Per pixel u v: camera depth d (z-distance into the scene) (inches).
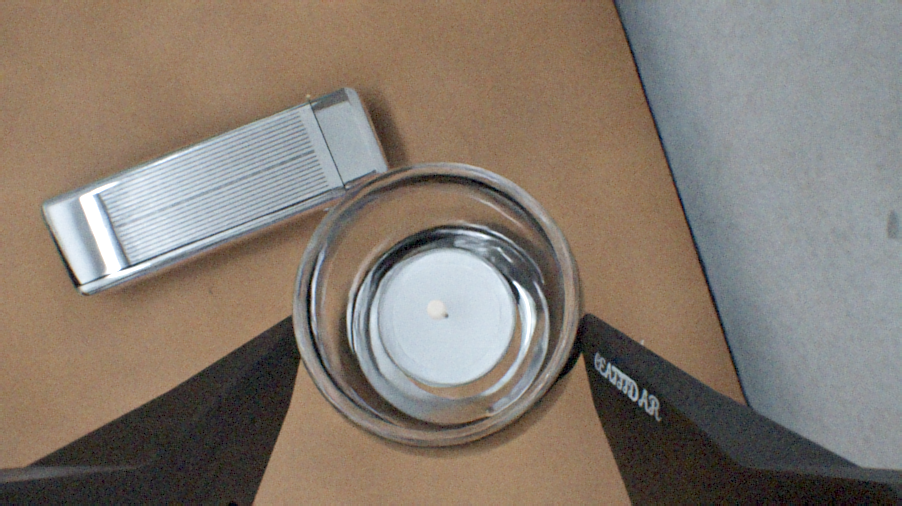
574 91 10.74
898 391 8.11
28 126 9.81
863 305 8.18
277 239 10.29
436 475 10.74
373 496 10.63
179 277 10.15
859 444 9.33
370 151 9.43
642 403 3.73
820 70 7.45
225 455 3.57
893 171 6.94
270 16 10.14
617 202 10.90
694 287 11.12
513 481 10.89
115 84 9.92
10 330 9.89
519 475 10.90
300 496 10.50
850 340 8.68
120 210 9.06
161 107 10.01
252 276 10.27
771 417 11.67
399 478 10.67
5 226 9.83
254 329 10.31
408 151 10.47
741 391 11.35
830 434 9.98
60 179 9.89
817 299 9.07
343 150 9.38
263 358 4.03
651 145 10.93
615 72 10.81
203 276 10.19
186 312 10.18
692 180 11.39
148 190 9.10
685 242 11.07
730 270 11.21
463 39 10.50
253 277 10.27
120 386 10.11
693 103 10.43
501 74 10.59
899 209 7.05
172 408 3.29
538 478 10.94
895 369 8.02
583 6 10.70
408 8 10.38
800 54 7.68
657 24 10.65
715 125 10.03
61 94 9.84
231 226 9.25
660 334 11.08
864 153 7.25
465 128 10.56
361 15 10.30
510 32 10.58
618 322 10.99
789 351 10.28
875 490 1.99
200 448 3.26
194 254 9.30
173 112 10.04
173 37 9.99
